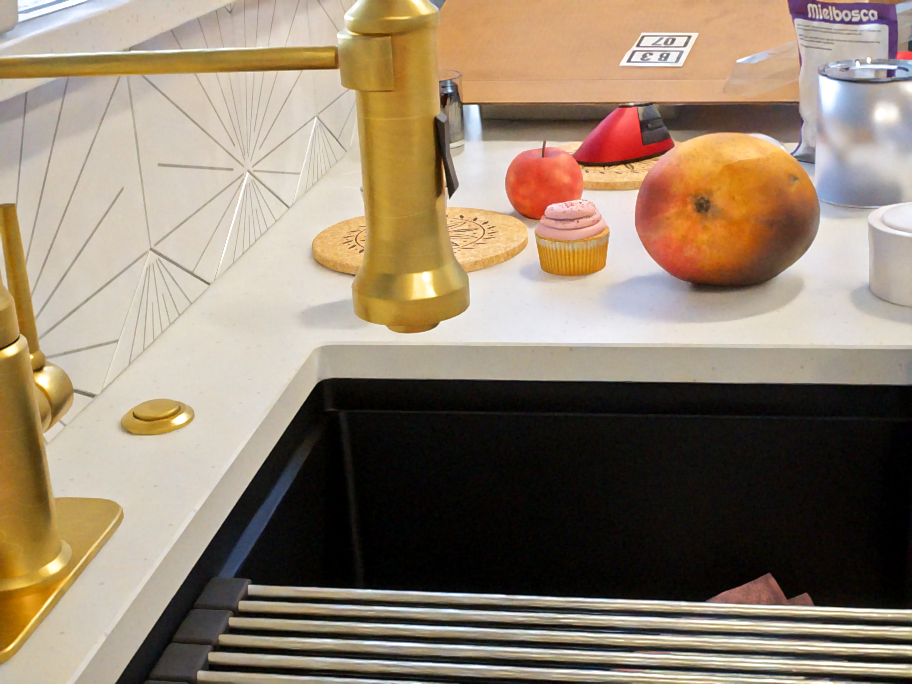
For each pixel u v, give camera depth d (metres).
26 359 0.681
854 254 1.162
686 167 1.049
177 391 0.960
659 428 1.016
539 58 1.726
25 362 0.680
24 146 0.853
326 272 1.195
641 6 1.828
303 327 1.068
